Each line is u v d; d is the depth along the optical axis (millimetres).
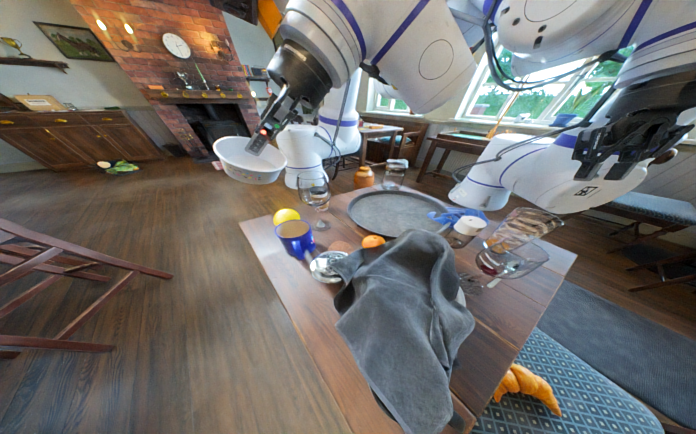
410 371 202
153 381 720
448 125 2320
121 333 862
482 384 249
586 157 275
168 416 643
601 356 811
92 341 833
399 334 228
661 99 223
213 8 2289
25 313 934
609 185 354
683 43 198
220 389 703
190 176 2520
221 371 749
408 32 201
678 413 665
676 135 255
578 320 942
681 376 755
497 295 362
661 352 827
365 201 673
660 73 221
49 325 887
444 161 2395
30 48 2050
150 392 694
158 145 3186
